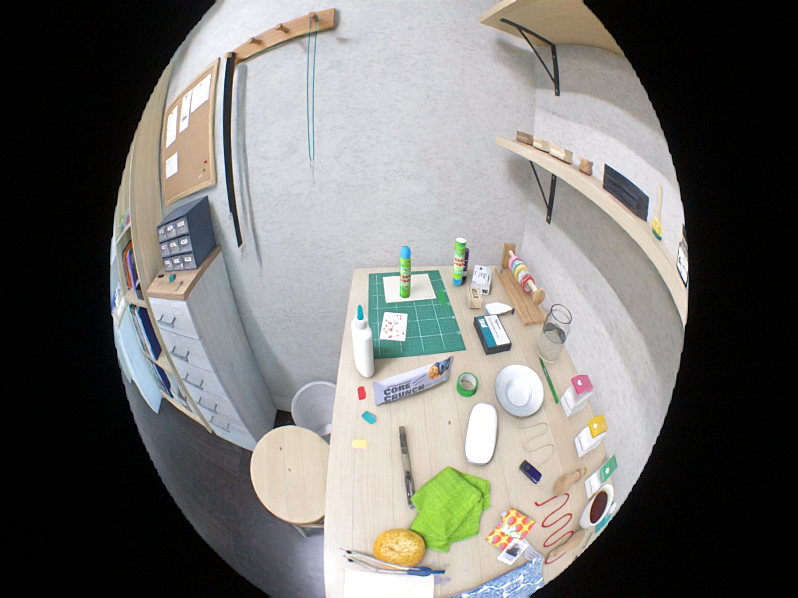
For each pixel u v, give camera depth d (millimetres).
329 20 471
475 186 747
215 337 705
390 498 315
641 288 261
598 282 425
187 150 568
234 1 278
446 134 675
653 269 216
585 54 266
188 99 460
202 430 920
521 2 243
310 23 444
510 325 621
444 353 559
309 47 521
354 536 255
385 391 437
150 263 569
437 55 563
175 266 625
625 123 226
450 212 783
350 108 629
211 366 653
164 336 602
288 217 761
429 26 515
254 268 832
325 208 758
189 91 442
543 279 697
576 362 498
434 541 247
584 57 278
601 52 188
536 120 630
